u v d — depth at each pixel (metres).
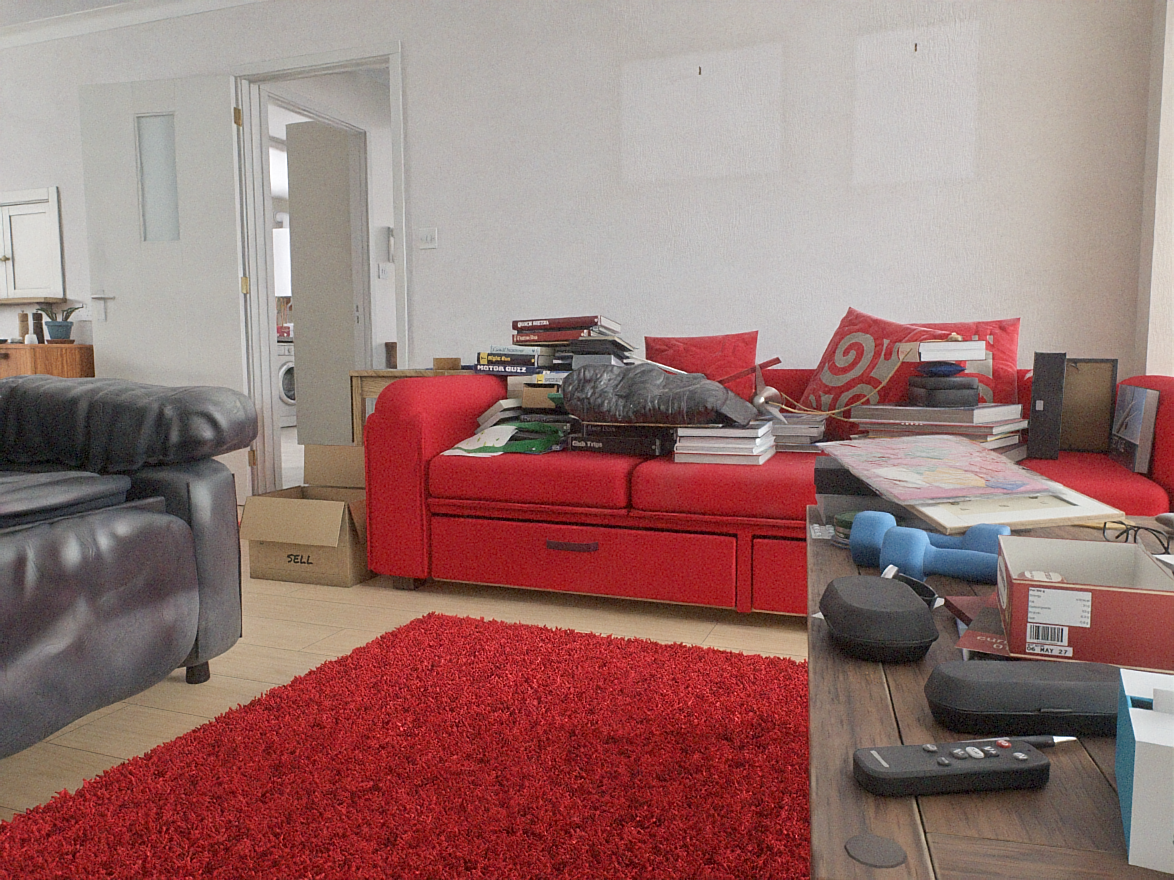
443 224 3.758
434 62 3.702
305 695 1.768
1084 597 0.717
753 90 3.249
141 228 4.143
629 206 3.458
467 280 3.741
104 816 1.317
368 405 5.198
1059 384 2.293
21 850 1.216
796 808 1.316
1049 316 2.971
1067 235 2.930
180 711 1.769
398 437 2.568
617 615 2.407
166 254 4.129
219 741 1.569
